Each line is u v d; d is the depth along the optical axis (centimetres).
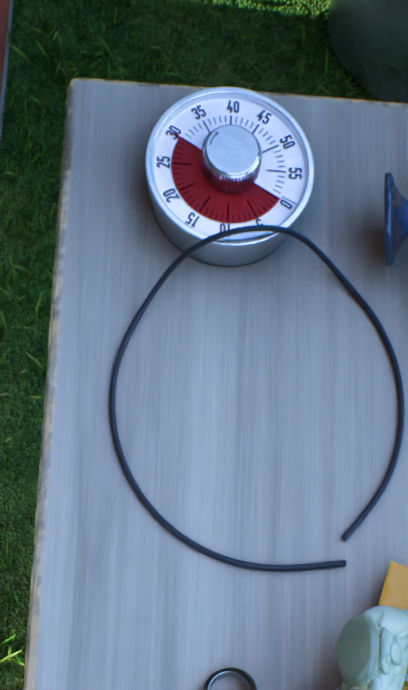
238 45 168.7
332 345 72.7
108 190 75.2
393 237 71.3
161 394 71.8
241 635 68.2
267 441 71.1
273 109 74.1
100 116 76.5
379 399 71.9
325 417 71.5
